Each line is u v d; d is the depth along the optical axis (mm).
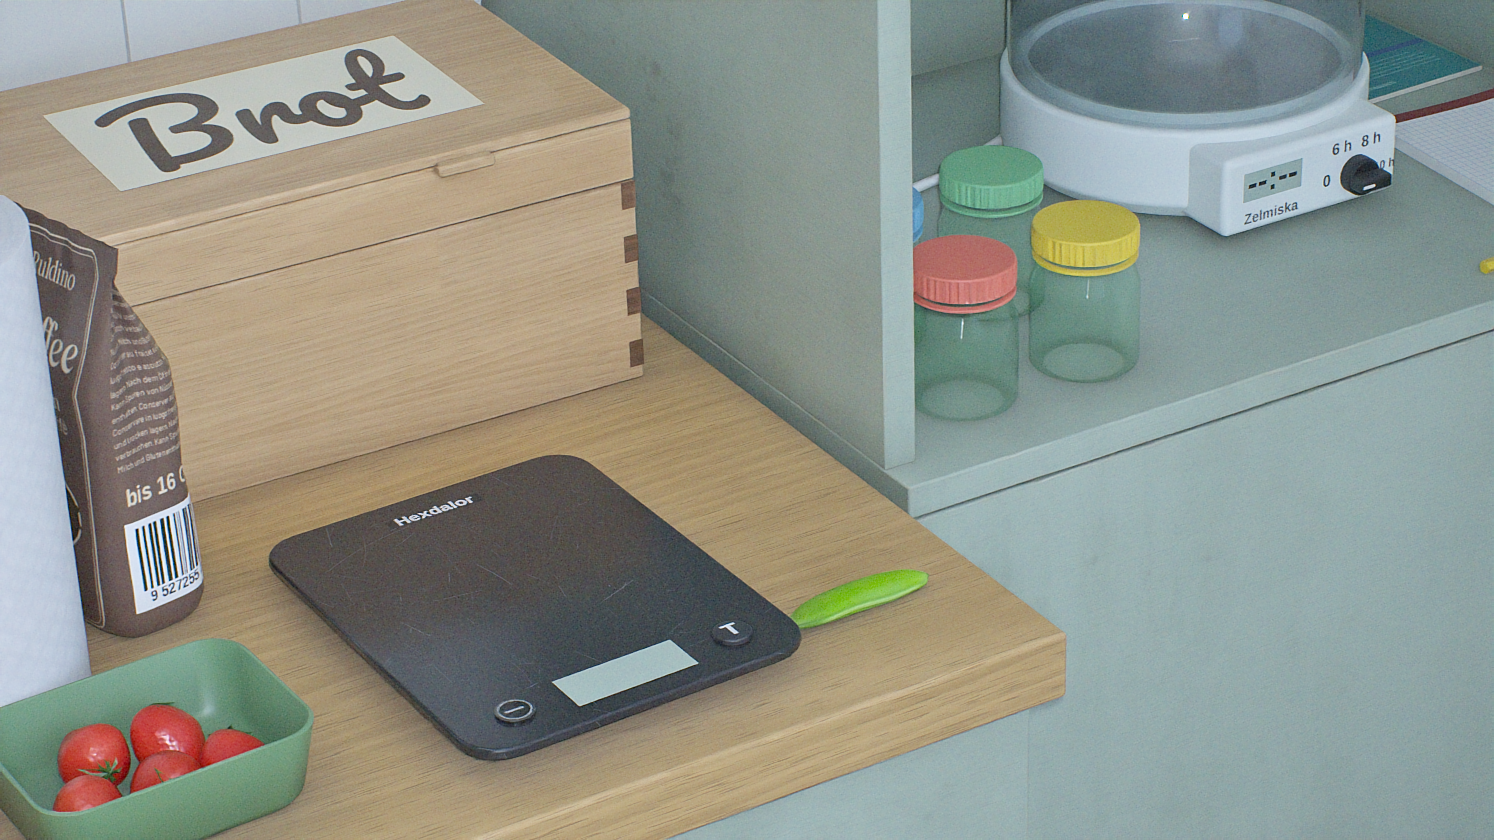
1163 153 1945
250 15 1930
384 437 1763
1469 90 2125
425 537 1651
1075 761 1850
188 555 1612
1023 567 1776
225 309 1689
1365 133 1959
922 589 1629
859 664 1574
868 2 1624
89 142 1741
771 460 1744
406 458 1758
